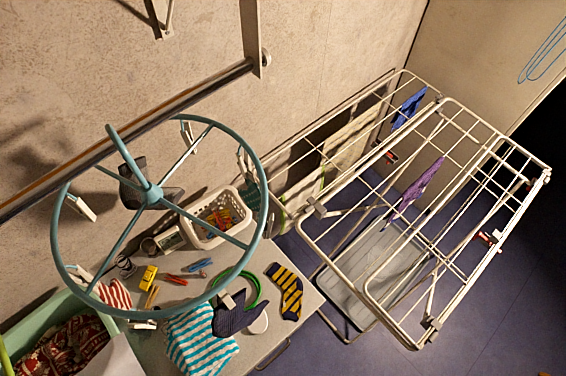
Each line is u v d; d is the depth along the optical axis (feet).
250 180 1.757
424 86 4.729
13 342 2.343
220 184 3.433
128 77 1.832
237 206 3.194
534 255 5.909
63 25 1.379
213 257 3.061
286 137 3.753
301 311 2.784
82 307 2.709
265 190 1.350
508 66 3.526
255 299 2.844
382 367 4.918
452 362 4.911
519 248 6.000
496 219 6.372
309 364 4.974
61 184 0.907
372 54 3.832
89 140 1.920
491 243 3.071
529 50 3.248
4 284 2.140
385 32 3.675
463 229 6.263
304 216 3.204
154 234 3.172
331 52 3.184
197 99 1.091
